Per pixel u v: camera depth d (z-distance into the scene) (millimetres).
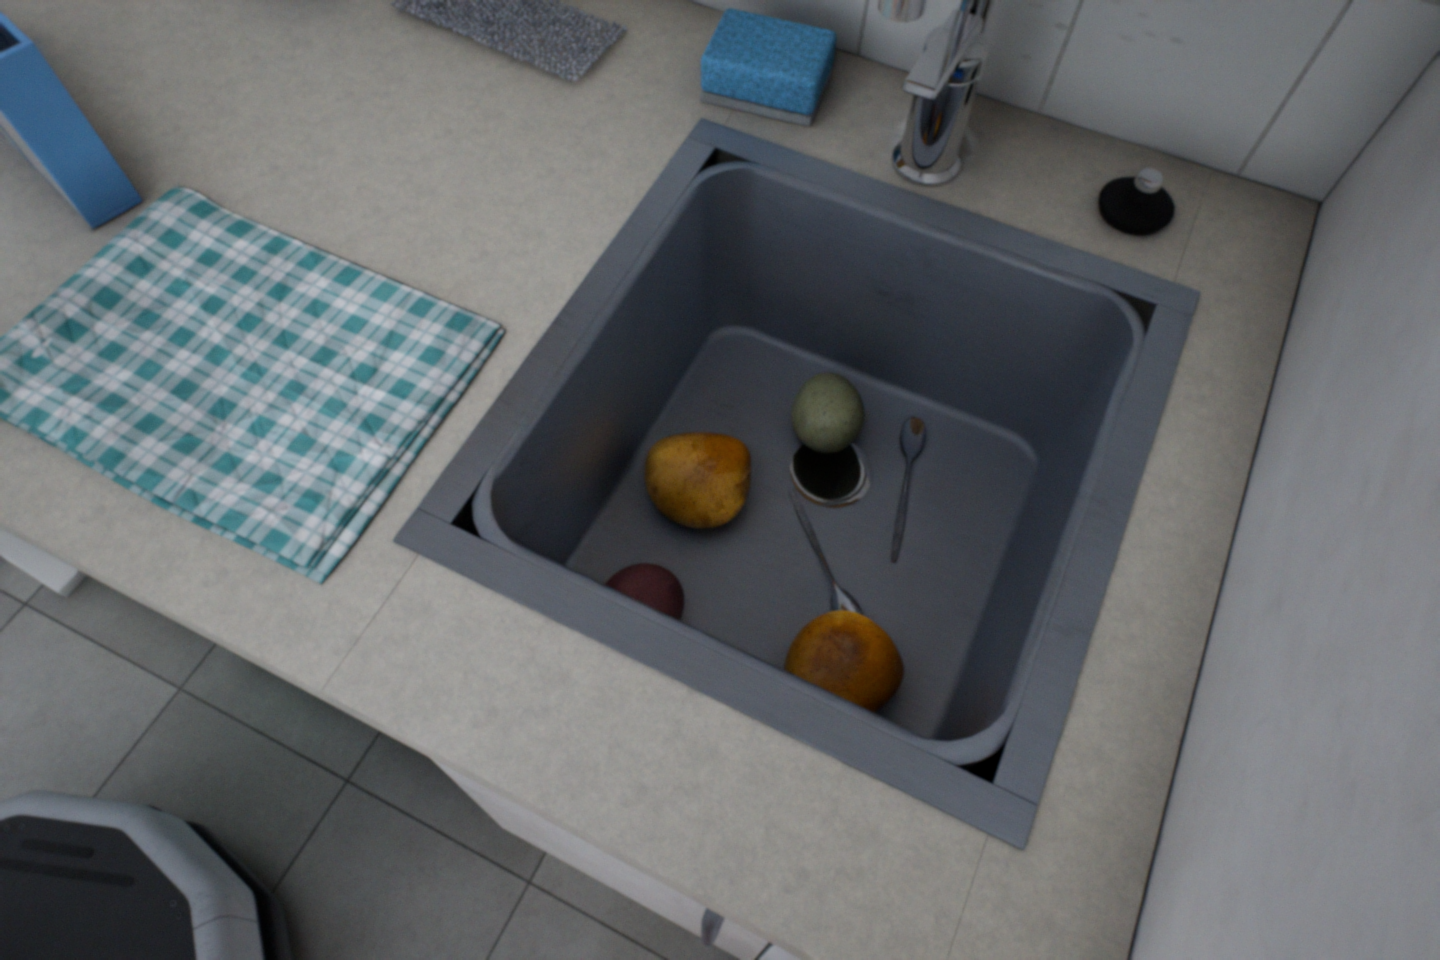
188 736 1392
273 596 542
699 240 742
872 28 750
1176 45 657
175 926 1049
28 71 584
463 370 611
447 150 718
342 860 1312
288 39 777
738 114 740
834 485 782
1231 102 671
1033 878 474
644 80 758
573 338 630
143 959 1033
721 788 493
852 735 505
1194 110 687
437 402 599
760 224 750
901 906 467
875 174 710
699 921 1005
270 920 1180
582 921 1277
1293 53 629
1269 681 439
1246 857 390
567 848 1033
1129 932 463
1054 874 475
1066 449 696
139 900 1061
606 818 485
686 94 751
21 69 581
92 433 584
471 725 508
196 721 1402
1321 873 334
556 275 660
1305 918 332
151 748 1383
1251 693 453
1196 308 651
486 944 1263
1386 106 630
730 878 472
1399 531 382
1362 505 424
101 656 1449
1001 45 713
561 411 628
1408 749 316
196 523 563
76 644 1458
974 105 748
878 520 767
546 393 609
